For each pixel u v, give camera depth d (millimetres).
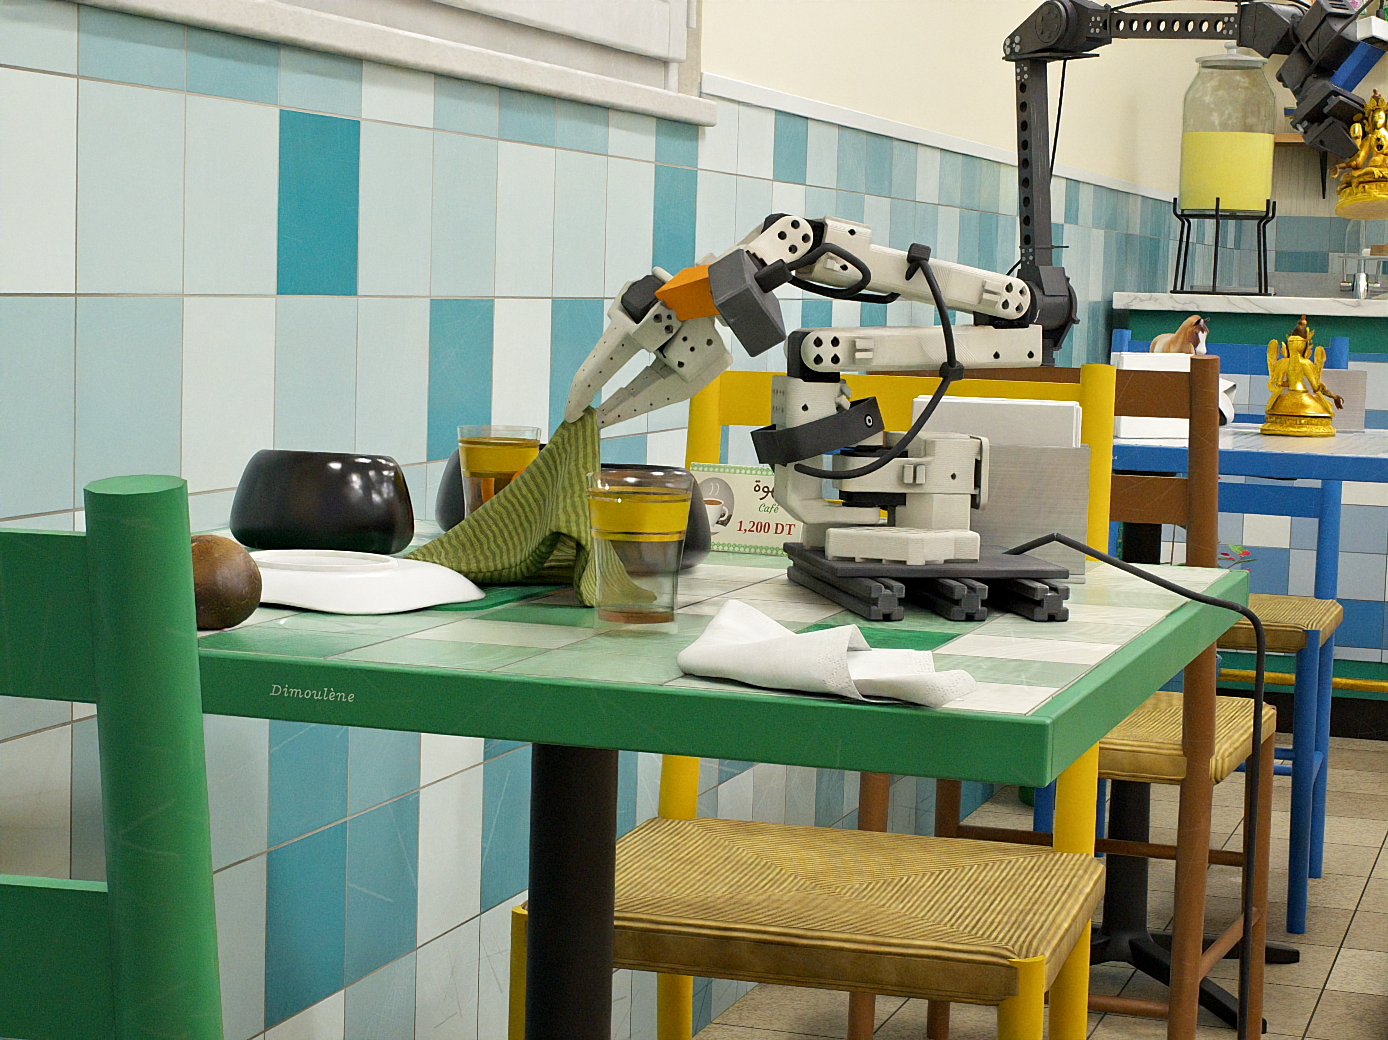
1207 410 2752
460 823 2585
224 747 2126
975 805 4798
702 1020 3347
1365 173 3284
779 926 1993
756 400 2391
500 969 2703
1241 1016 1644
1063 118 5205
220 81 2059
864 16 3798
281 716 1283
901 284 1549
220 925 2136
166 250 1997
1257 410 5675
